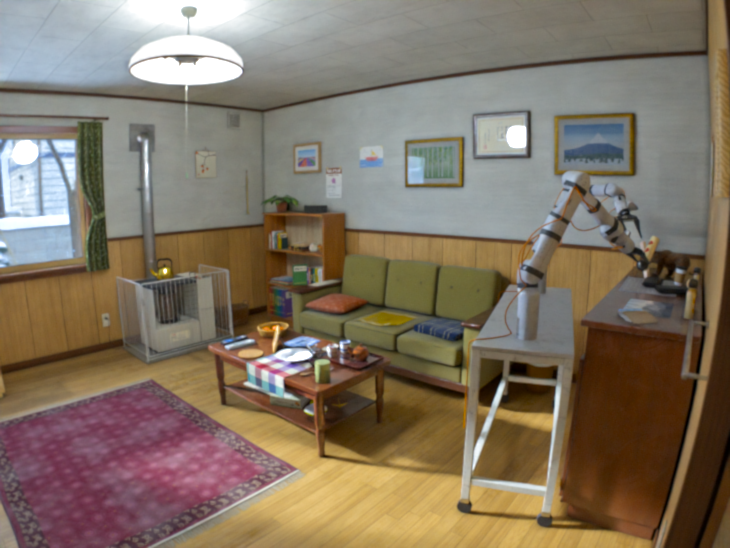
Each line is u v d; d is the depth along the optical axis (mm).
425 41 2830
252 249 5375
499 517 1890
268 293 5098
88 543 1587
